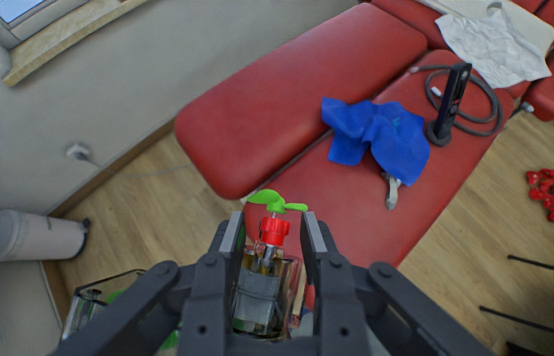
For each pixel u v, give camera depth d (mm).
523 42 549
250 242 1023
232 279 87
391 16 637
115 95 872
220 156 471
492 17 579
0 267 746
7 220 715
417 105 493
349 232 397
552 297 820
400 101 501
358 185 428
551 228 938
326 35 601
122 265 1008
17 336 646
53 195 991
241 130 490
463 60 560
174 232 1058
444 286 893
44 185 913
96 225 1091
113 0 633
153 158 1221
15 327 660
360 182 430
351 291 62
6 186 773
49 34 595
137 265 1006
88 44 655
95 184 1144
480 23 577
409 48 579
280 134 483
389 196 405
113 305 55
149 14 720
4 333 614
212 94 538
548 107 494
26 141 723
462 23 573
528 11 644
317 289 79
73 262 1022
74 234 990
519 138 1145
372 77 541
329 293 61
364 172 437
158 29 787
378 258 378
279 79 540
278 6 1085
